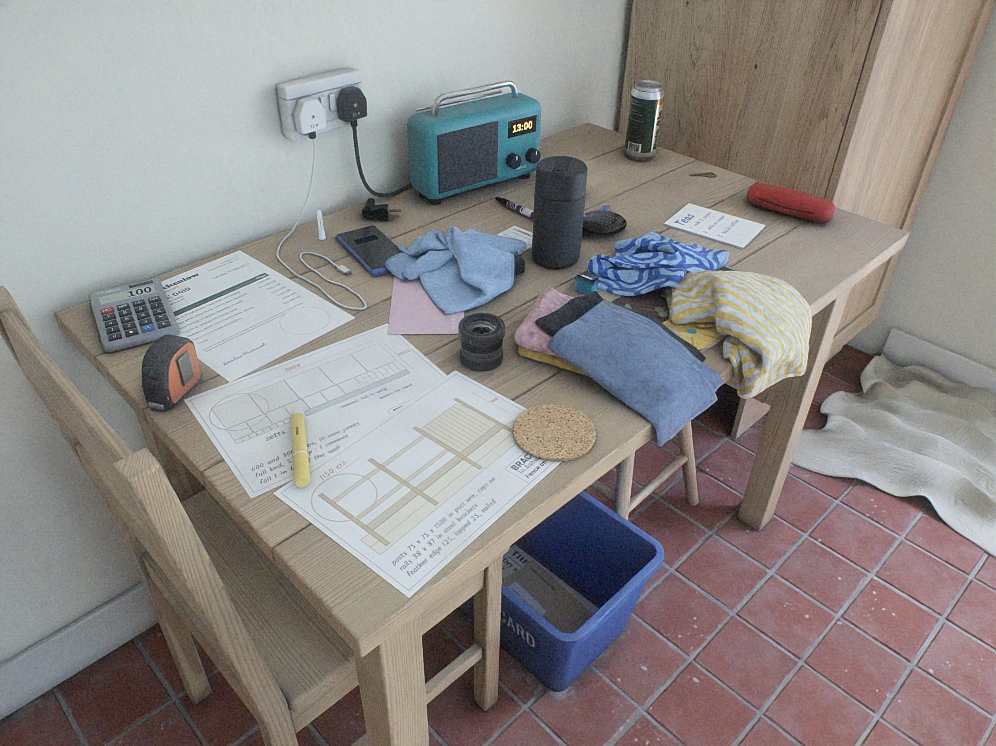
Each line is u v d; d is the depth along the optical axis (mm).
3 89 991
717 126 1710
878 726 1431
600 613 1334
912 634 1587
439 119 1354
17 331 856
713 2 1599
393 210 1370
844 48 1452
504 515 831
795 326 1101
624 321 1045
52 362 812
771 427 1644
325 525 815
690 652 1547
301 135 1283
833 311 1436
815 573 1708
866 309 2159
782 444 1641
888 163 1750
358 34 1314
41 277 1129
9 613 1345
